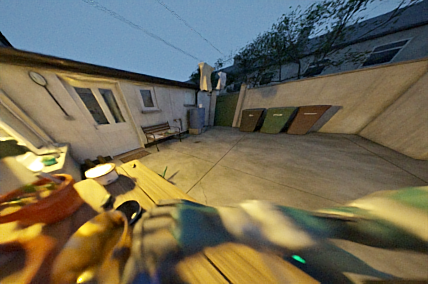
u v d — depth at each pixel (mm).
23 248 163
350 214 185
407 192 196
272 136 2783
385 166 1299
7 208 251
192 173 1485
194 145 2600
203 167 1611
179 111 3209
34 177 639
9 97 1105
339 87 2278
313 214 162
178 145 2698
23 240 153
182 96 3078
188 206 160
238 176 1343
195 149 2342
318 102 2566
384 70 1896
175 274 185
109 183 443
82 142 1714
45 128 1376
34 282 117
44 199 242
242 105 3698
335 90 2328
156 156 2148
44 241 157
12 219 215
